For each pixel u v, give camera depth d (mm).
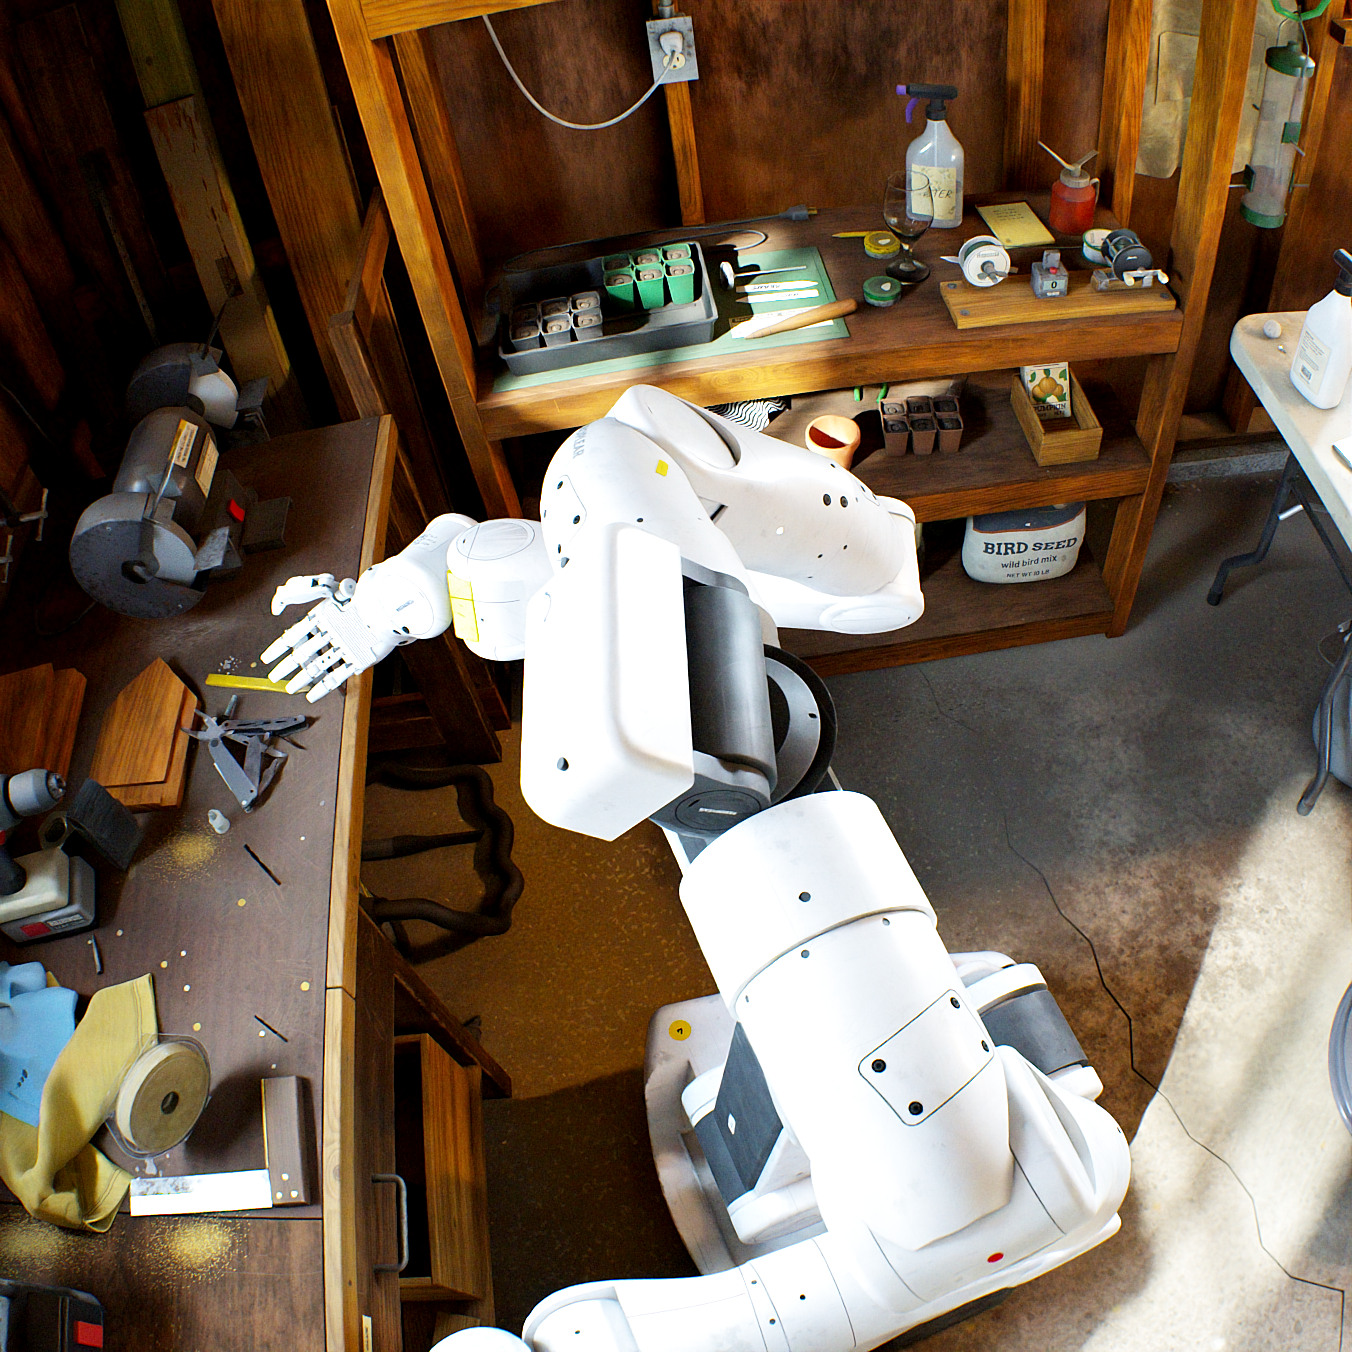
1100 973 1817
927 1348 1463
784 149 1897
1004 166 1936
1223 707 2107
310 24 1481
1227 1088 1649
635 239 1845
